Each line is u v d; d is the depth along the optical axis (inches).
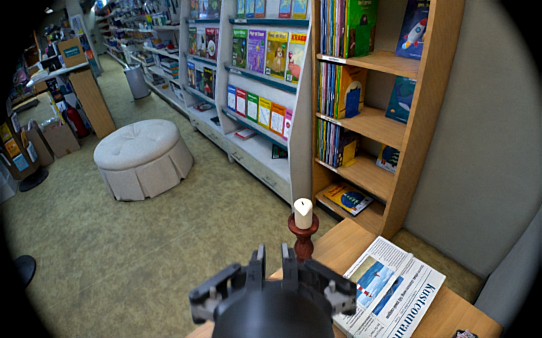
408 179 50.77
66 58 102.23
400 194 51.77
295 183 66.78
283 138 65.30
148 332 49.23
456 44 37.69
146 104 165.90
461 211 50.41
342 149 58.19
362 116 53.50
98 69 264.30
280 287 7.26
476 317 20.89
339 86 48.84
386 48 48.40
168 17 130.70
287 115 61.79
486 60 35.43
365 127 49.45
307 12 52.51
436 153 50.08
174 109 152.28
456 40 37.04
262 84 67.84
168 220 76.19
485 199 45.00
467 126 42.66
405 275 24.52
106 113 125.34
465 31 36.03
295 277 7.36
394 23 44.66
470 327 20.28
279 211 75.53
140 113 153.18
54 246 69.66
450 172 49.16
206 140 115.92
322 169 69.76
